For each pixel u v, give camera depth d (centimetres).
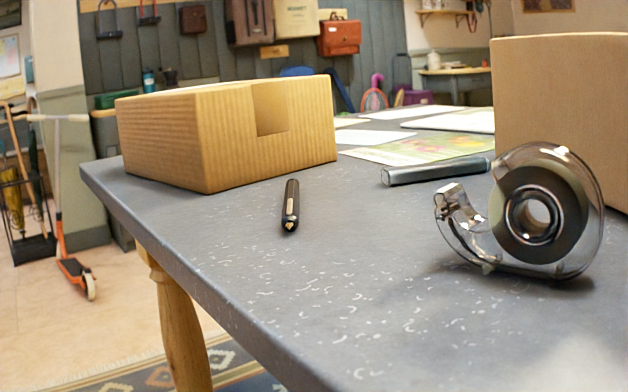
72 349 173.1
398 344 22.2
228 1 305.7
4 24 543.7
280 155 58.5
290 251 35.1
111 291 224.6
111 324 192.2
